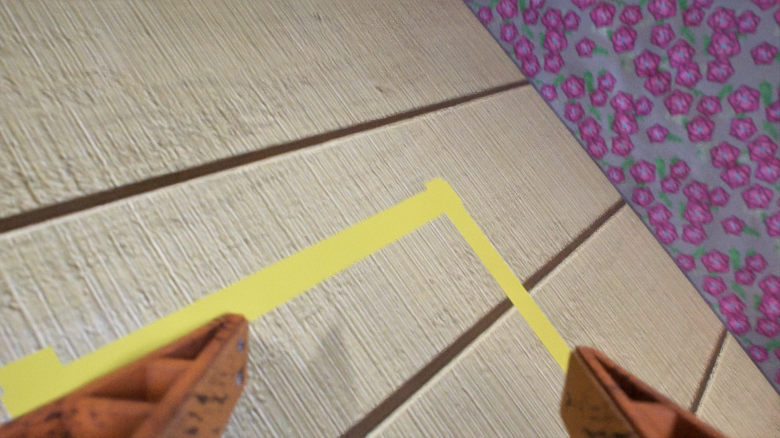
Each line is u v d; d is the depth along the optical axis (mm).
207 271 332
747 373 634
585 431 102
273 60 468
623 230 650
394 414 350
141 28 405
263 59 461
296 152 425
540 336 467
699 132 621
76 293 284
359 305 381
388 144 492
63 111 335
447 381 387
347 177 441
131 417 76
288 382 323
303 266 372
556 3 674
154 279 311
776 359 640
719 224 636
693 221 652
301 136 437
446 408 375
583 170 675
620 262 607
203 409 88
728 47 581
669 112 634
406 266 425
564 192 620
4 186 292
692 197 645
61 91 341
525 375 433
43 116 326
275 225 378
